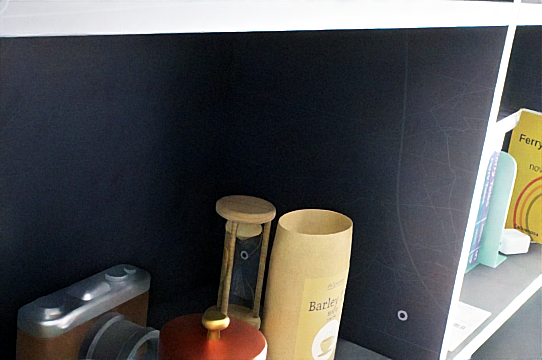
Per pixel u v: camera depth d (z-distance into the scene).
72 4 0.260
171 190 0.777
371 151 0.734
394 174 0.725
